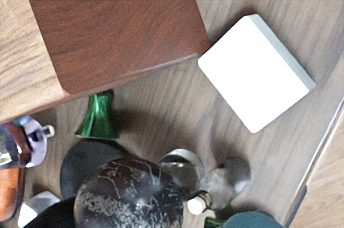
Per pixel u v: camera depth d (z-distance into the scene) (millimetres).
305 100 478
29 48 339
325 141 486
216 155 551
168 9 467
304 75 462
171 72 556
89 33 368
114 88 608
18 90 357
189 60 538
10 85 360
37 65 339
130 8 418
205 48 507
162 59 438
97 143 635
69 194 697
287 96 458
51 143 700
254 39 461
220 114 535
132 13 419
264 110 475
